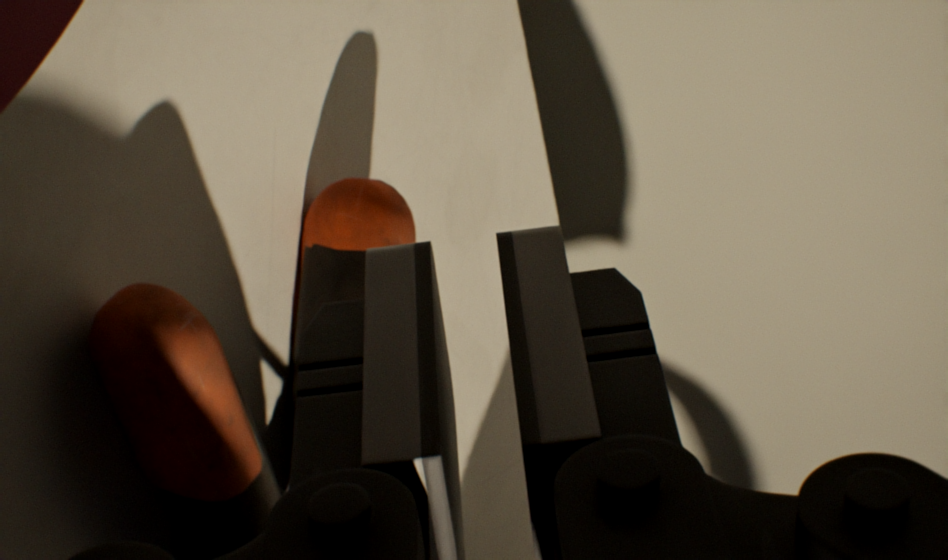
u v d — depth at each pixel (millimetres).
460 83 311
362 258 257
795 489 529
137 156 226
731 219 473
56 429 217
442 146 308
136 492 235
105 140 219
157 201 231
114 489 230
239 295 253
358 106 278
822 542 103
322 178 271
